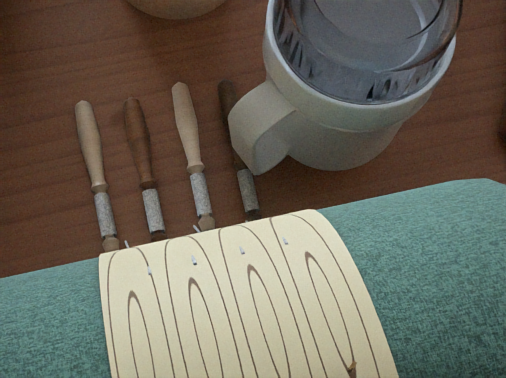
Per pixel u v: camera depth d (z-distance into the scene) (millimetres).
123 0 536
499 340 259
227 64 524
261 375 250
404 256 279
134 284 278
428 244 283
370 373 251
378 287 269
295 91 400
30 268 470
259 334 257
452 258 276
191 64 523
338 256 279
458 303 264
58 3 532
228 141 506
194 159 489
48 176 490
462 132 518
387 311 263
